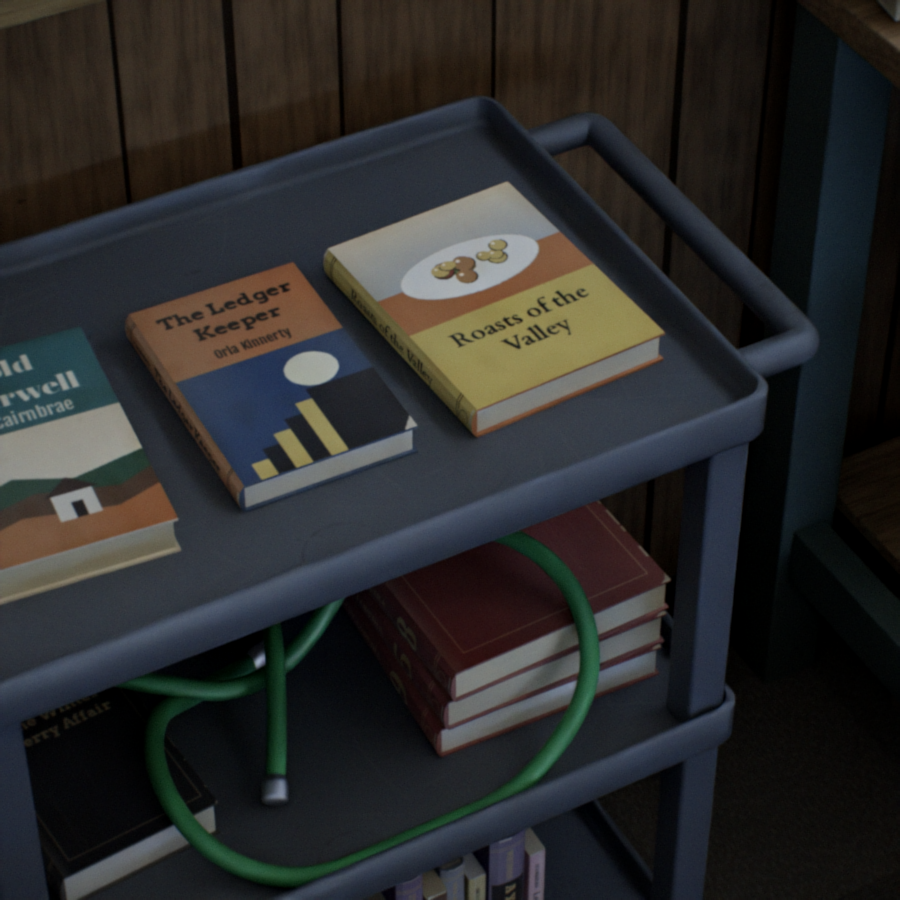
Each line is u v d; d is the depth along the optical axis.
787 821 2.804
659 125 2.502
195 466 1.952
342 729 2.216
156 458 1.958
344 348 2.011
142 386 2.019
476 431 1.971
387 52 2.284
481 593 2.191
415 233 2.115
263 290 2.064
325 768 2.184
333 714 2.229
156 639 1.804
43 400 1.958
